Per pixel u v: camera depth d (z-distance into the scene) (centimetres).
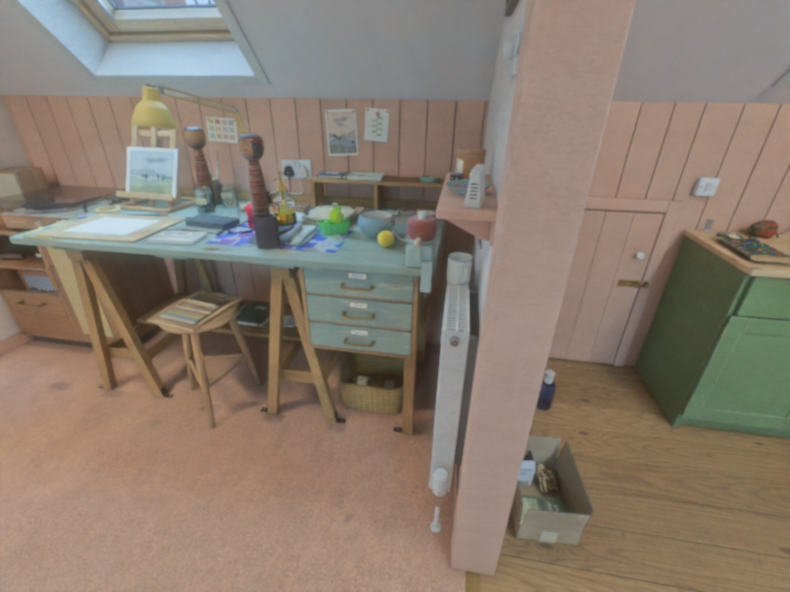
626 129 156.0
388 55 145.2
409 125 169.6
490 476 94.2
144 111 136.0
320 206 173.6
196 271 226.5
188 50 170.5
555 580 112.6
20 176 191.0
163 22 166.5
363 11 129.8
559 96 55.6
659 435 162.3
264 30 141.6
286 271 133.9
